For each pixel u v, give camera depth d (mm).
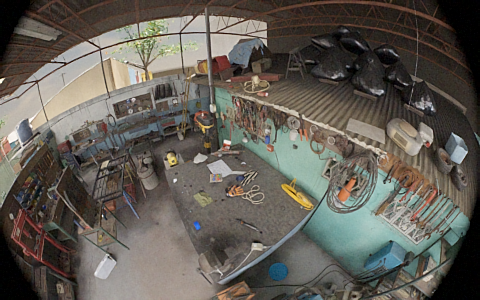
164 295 1197
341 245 1415
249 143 2799
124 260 1536
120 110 4177
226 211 1671
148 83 4417
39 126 1958
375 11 1569
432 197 350
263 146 2448
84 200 1273
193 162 2527
